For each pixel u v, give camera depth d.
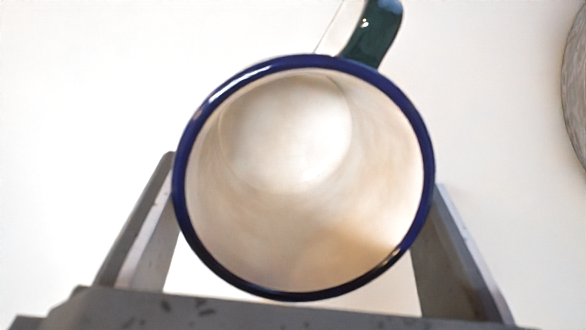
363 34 0.109
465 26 0.313
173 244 0.119
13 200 0.271
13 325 0.073
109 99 0.279
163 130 0.283
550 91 0.321
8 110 0.271
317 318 0.070
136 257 0.087
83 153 0.277
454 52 0.311
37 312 0.271
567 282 0.319
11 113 0.272
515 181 0.316
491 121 0.314
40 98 0.274
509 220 0.314
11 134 0.271
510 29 0.317
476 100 0.313
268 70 0.099
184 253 0.284
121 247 0.089
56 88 0.275
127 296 0.068
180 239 0.284
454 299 0.099
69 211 0.275
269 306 0.070
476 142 0.312
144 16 0.283
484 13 0.315
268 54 0.294
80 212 0.276
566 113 0.309
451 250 0.105
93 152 0.277
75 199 0.276
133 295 0.068
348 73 0.102
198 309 0.068
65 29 0.277
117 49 0.281
